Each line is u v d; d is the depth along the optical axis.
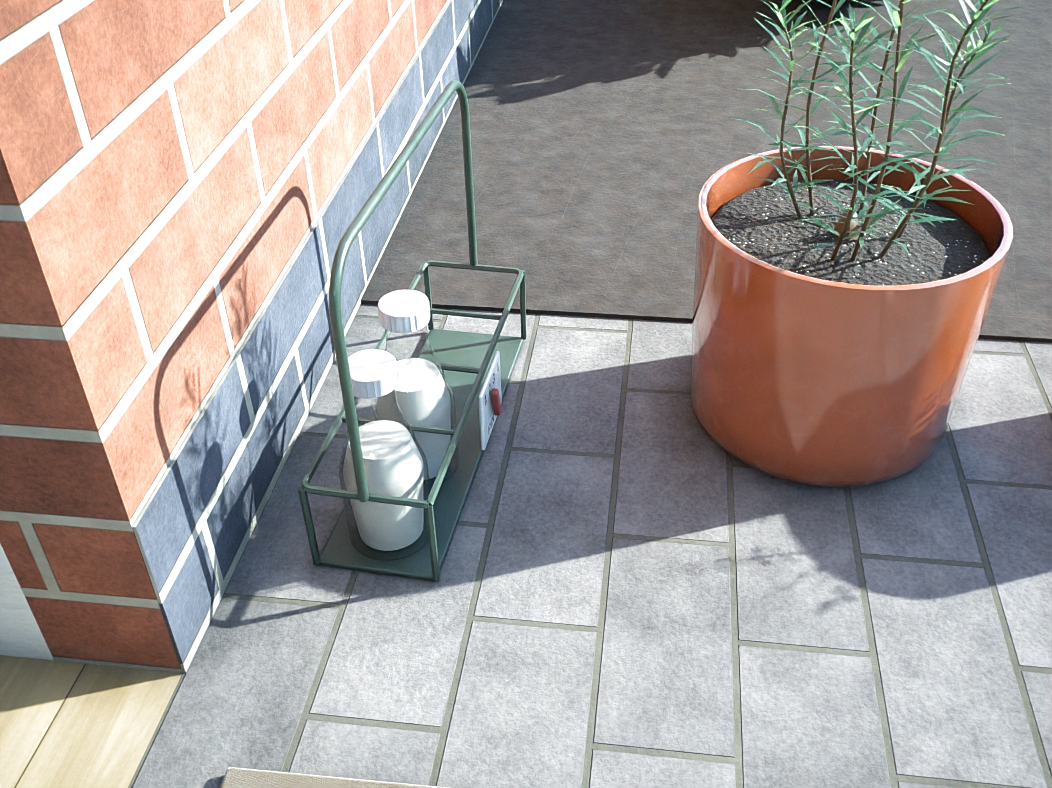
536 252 1.232
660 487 0.915
